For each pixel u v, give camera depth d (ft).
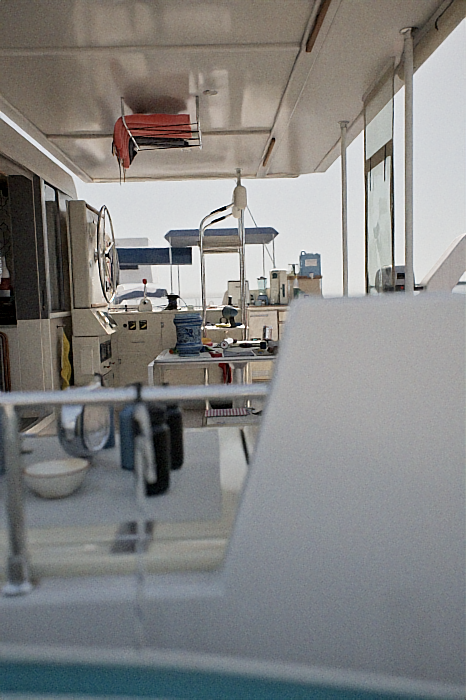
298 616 3.047
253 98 12.521
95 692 1.384
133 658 1.535
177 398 3.021
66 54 9.763
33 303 14.891
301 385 2.953
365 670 3.077
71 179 18.810
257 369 22.828
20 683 1.397
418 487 3.008
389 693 1.506
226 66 10.722
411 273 9.760
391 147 10.782
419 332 2.946
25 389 15.056
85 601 3.019
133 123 12.686
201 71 10.923
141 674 1.451
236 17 8.851
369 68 11.062
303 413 2.964
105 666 1.477
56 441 5.904
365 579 3.039
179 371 19.048
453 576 3.049
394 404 2.971
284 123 14.075
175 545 3.381
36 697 1.363
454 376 2.967
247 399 3.042
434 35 8.819
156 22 8.934
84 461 4.444
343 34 9.562
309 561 3.025
